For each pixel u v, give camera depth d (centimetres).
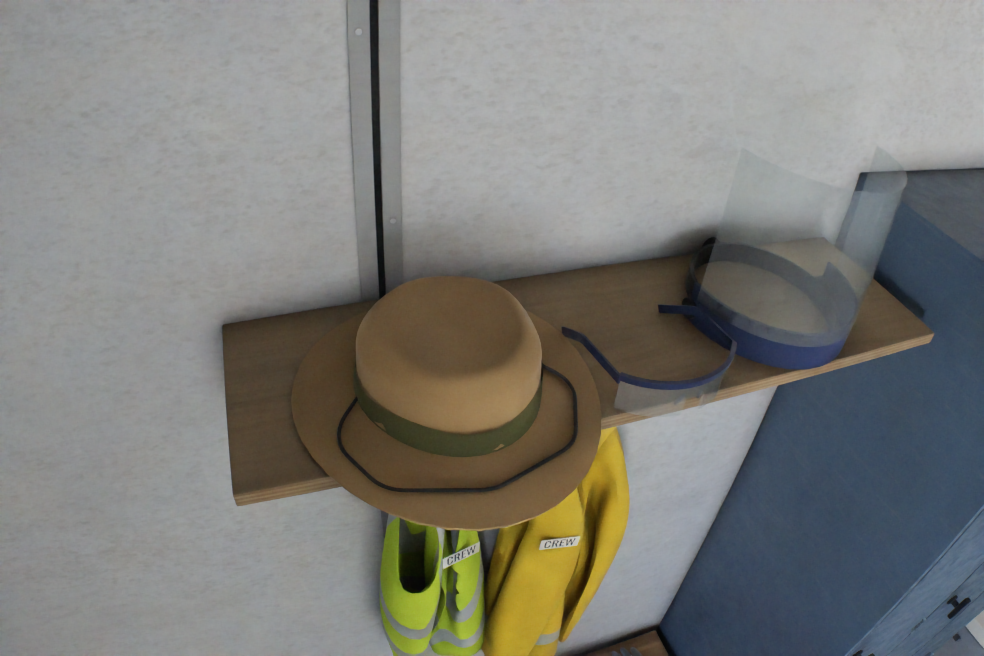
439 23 60.5
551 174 75.5
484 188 73.9
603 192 79.4
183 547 95.4
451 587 112.9
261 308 74.2
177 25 52.4
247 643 118.7
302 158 64.8
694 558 157.3
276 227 68.6
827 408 107.0
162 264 66.5
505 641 120.7
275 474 57.6
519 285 81.9
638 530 136.8
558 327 75.9
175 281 68.3
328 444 59.9
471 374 55.7
